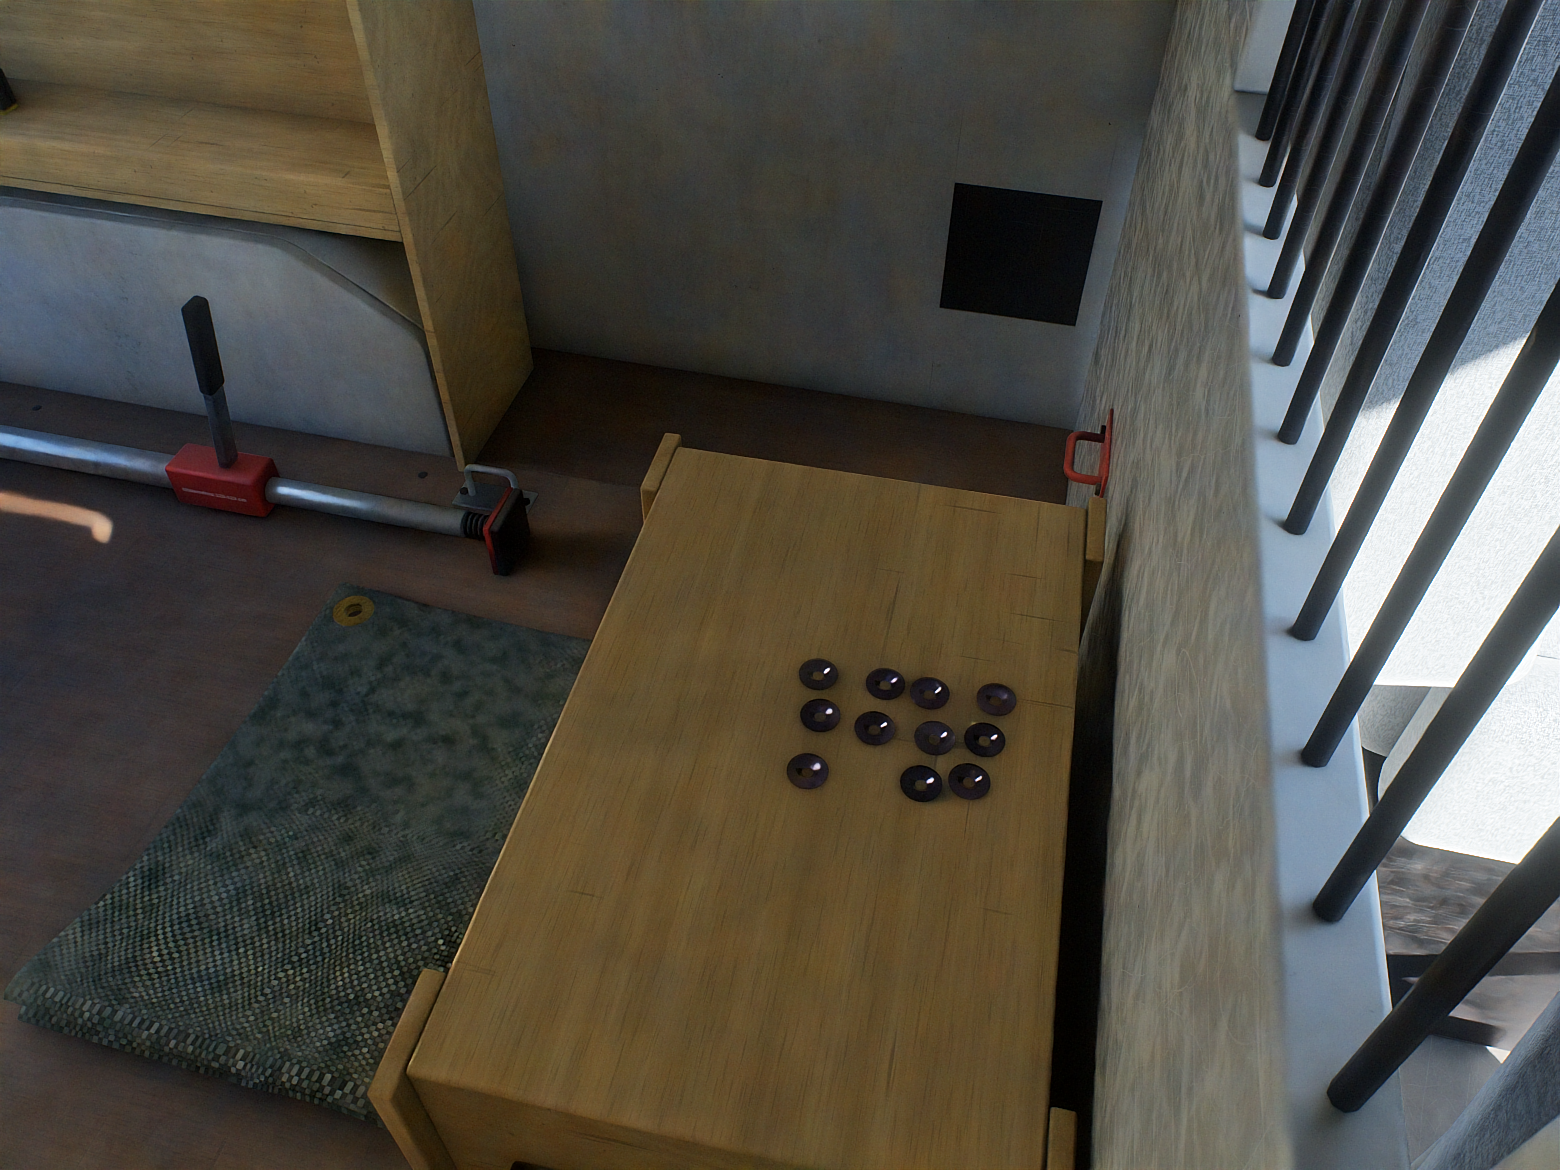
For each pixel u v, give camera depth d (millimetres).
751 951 565
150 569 1316
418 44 1155
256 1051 903
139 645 1241
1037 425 1507
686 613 712
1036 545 756
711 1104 516
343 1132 910
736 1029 539
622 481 1425
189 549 1338
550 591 1300
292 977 963
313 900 1032
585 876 591
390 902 1030
